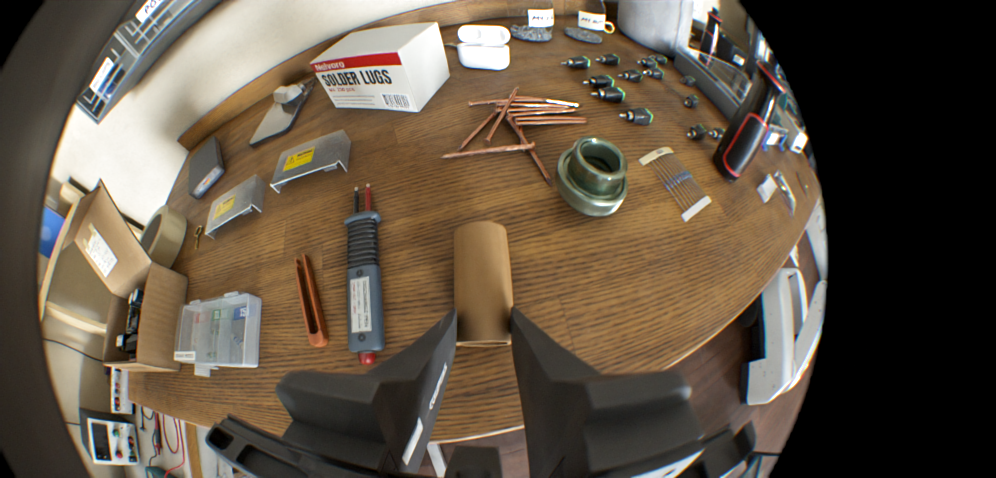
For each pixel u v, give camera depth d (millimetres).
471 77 235
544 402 59
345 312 169
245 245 232
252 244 229
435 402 88
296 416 61
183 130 422
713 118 110
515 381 120
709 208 100
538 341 77
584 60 185
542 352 70
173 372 203
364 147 232
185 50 269
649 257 115
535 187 161
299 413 59
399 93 218
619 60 187
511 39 257
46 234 288
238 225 250
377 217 182
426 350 85
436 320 148
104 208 160
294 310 183
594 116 167
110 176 429
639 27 160
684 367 557
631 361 99
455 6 290
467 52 222
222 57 314
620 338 107
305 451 54
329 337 165
